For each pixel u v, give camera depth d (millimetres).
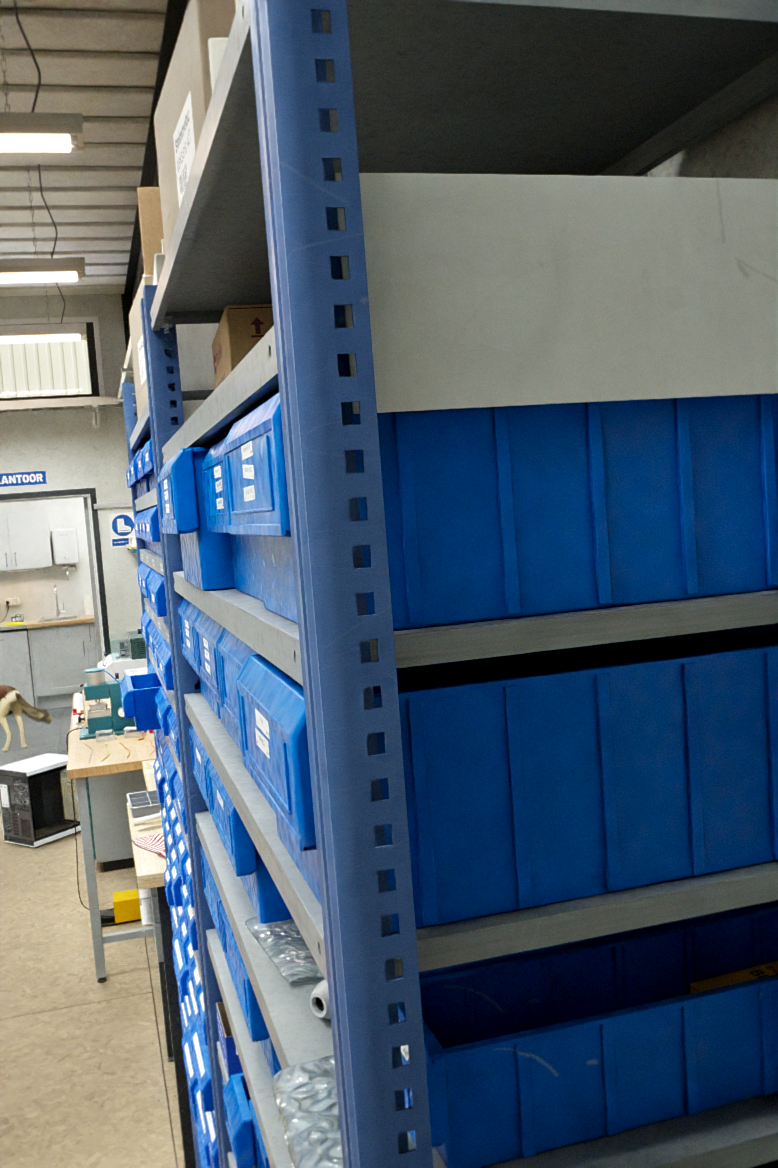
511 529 649
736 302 639
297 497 569
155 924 3212
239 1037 1287
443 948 643
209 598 1115
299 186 539
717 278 635
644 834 690
